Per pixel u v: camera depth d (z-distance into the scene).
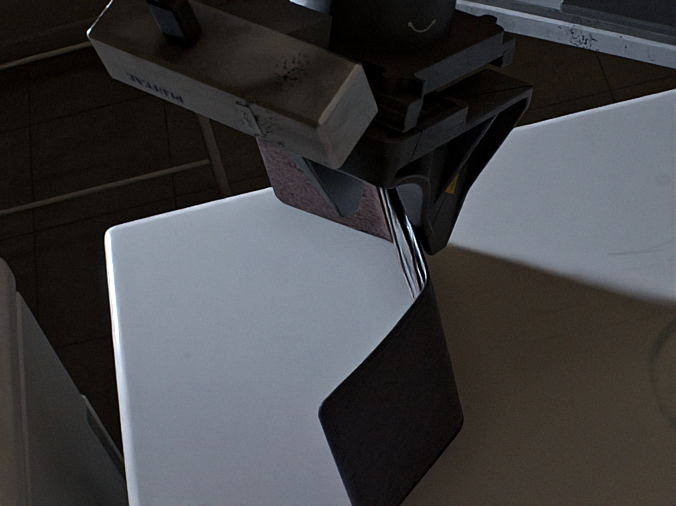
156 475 0.657
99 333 1.963
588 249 0.693
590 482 0.622
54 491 0.731
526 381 0.657
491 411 0.650
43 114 2.222
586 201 0.710
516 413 0.648
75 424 0.808
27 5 2.215
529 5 0.769
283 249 0.721
